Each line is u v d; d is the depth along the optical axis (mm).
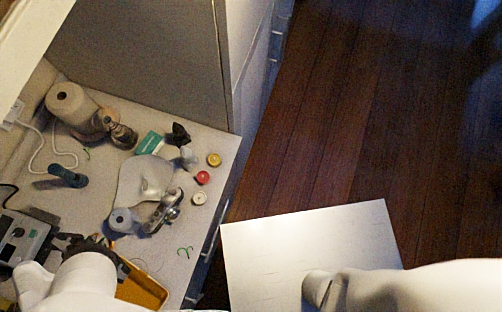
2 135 853
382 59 2070
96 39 707
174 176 947
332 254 885
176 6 514
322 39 2102
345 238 898
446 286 183
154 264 876
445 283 184
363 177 1846
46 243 859
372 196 1816
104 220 906
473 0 2219
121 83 902
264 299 849
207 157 965
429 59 2078
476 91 2019
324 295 619
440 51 2097
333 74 2031
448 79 2039
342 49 2084
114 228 818
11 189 925
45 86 944
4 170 890
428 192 1830
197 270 1177
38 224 832
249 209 1779
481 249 1747
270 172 1842
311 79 2017
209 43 580
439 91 2014
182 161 919
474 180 1856
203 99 820
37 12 386
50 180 935
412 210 1798
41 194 923
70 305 270
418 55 2084
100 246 469
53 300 276
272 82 1807
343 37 2110
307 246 889
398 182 1842
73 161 952
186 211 919
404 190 1830
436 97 2001
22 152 923
